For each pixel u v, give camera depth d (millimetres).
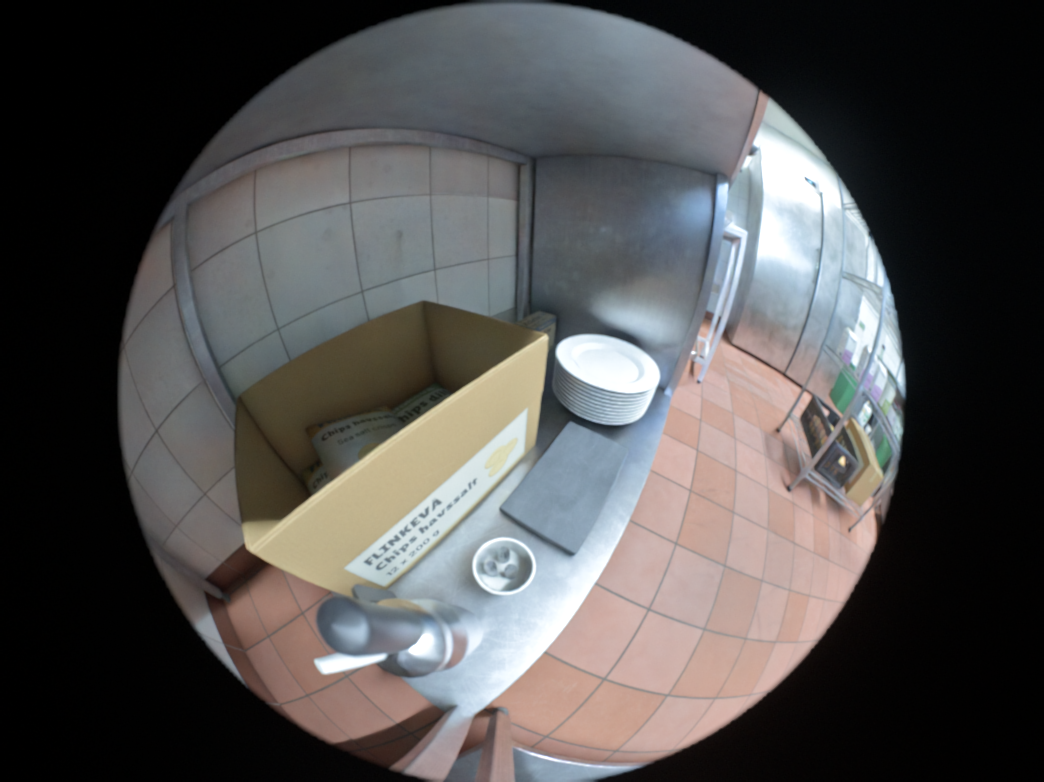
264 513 149
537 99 185
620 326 691
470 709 120
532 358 339
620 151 364
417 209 430
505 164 524
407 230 442
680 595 360
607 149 373
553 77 115
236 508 273
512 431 391
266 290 259
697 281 470
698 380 1048
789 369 1141
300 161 167
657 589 390
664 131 190
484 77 119
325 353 366
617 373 561
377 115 166
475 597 276
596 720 131
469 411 268
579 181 510
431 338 555
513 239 718
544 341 348
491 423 319
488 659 196
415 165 355
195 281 109
